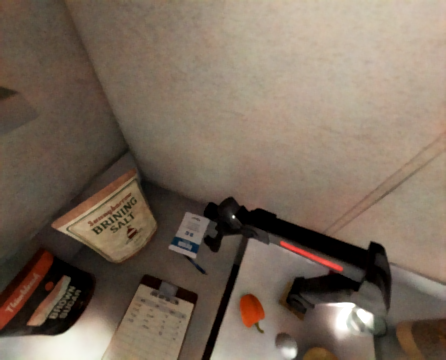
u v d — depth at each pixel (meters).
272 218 0.454
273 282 0.701
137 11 0.416
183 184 0.886
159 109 0.602
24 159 0.500
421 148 0.380
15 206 0.516
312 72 0.364
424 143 0.372
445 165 0.384
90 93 0.608
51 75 0.495
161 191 0.961
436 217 0.474
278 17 0.327
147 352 0.563
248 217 0.515
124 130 0.768
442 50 0.279
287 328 0.613
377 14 0.280
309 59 0.351
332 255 0.356
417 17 0.267
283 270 0.729
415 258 0.607
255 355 0.569
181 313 0.627
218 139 0.590
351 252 0.351
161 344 0.576
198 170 0.754
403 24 0.276
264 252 0.772
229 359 0.562
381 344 0.594
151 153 0.808
